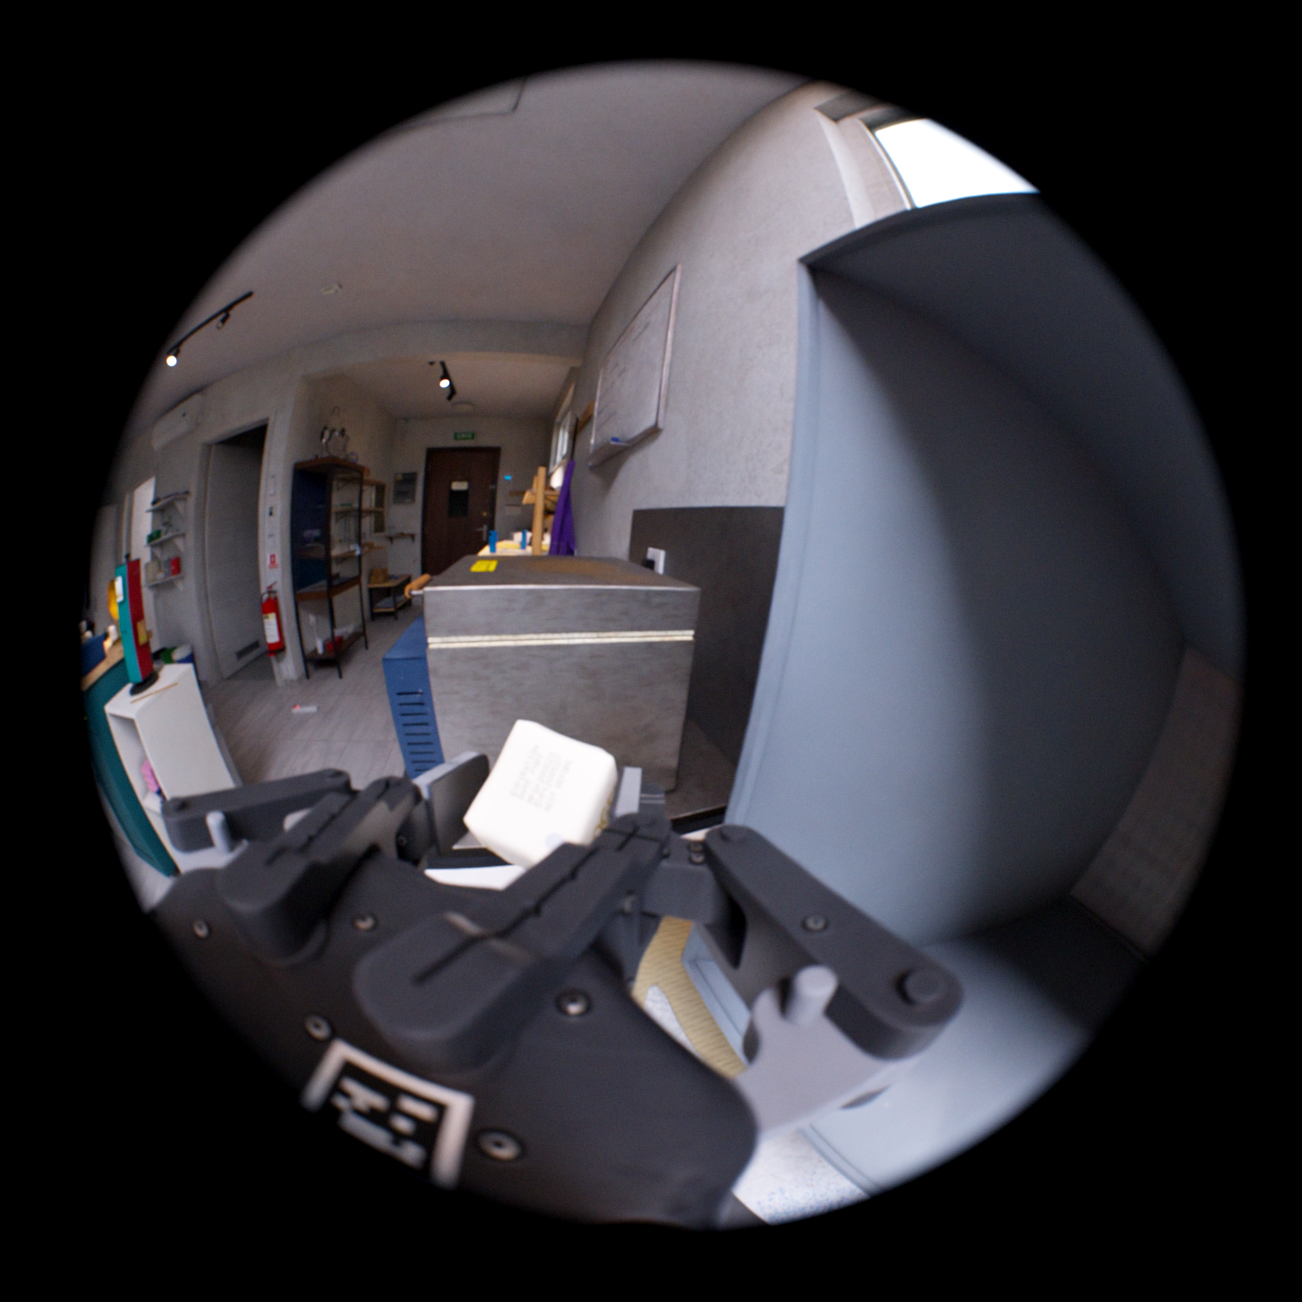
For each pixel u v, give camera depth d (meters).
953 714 0.068
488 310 1.482
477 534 4.426
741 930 0.058
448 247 0.759
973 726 0.067
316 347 1.059
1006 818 0.067
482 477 4.195
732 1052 0.156
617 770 0.437
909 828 0.078
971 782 0.069
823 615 0.073
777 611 0.073
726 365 0.545
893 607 0.067
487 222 0.664
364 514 3.002
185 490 0.730
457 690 0.329
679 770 0.547
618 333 1.204
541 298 1.449
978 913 0.076
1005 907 0.072
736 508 0.539
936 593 0.063
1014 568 0.055
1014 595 0.056
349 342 1.196
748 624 0.529
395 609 3.551
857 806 0.081
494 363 2.337
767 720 0.081
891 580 0.066
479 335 1.627
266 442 1.142
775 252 0.354
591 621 0.364
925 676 0.068
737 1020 0.090
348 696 1.886
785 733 0.082
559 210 0.691
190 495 0.787
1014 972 0.051
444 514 4.144
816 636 0.074
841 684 0.075
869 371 0.054
